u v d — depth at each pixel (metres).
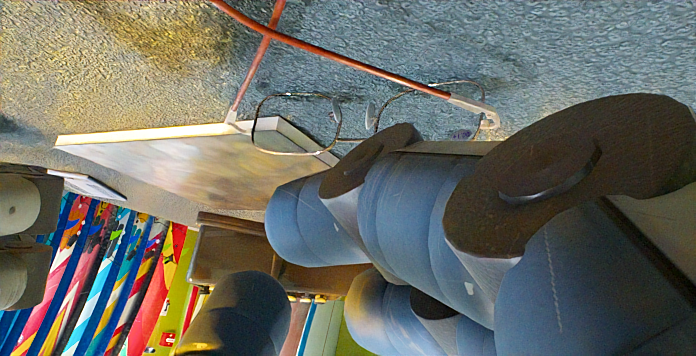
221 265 0.614
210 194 0.479
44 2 0.224
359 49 0.210
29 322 4.312
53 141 0.435
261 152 0.330
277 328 0.096
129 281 4.662
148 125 0.352
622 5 0.163
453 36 0.191
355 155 0.070
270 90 0.263
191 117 0.322
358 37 0.202
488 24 0.181
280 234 0.080
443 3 0.174
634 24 0.170
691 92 0.203
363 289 0.090
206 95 0.284
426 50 0.202
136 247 4.760
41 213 0.162
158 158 0.389
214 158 0.363
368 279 0.091
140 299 4.716
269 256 0.623
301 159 0.329
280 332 0.096
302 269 0.623
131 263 4.721
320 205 0.071
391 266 0.057
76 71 0.287
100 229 4.570
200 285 0.675
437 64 0.211
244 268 0.616
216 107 0.298
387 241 0.054
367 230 0.059
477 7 0.174
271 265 0.620
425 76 0.221
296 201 0.078
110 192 0.585
